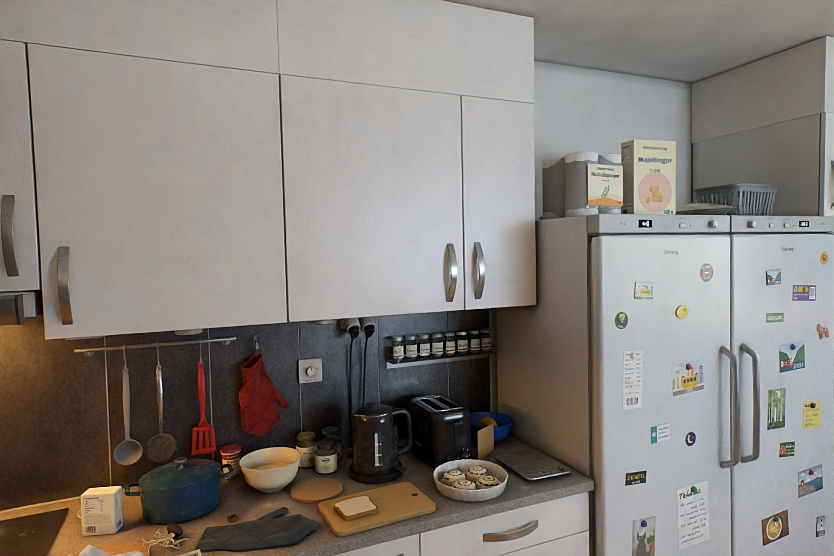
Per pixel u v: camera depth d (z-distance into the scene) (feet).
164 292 4.699
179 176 4.719
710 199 7.257
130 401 5.597
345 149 5.318
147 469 5.682
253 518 4.898
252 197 4.973
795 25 6.642
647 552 5.757
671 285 5.792
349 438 6.574
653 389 5.730
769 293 6.446
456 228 5.851
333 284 5.310
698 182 8.737
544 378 6.314
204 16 4.771
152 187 4.637
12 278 4.262
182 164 4.726
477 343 7.034
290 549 4.363
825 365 6.926
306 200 5.176
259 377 5.942
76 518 5.008
